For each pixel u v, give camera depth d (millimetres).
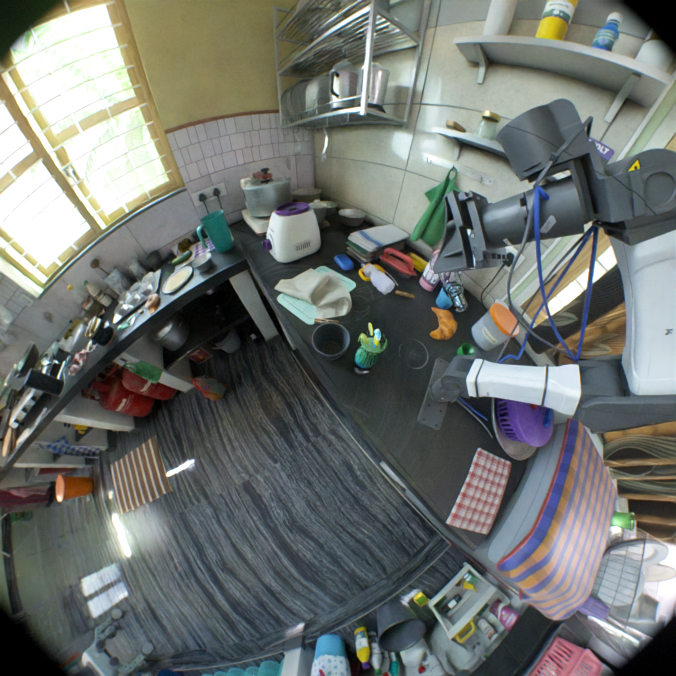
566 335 243
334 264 643
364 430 350
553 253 260
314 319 489
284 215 499
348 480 862
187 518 535
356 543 610
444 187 432
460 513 218
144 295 527
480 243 139
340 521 702
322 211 715
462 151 303
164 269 657
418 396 394
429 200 528
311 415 1085
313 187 1049
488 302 563
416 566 472
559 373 124
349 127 516
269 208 664
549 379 133
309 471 883
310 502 767
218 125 379
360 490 825
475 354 463
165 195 516
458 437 333
